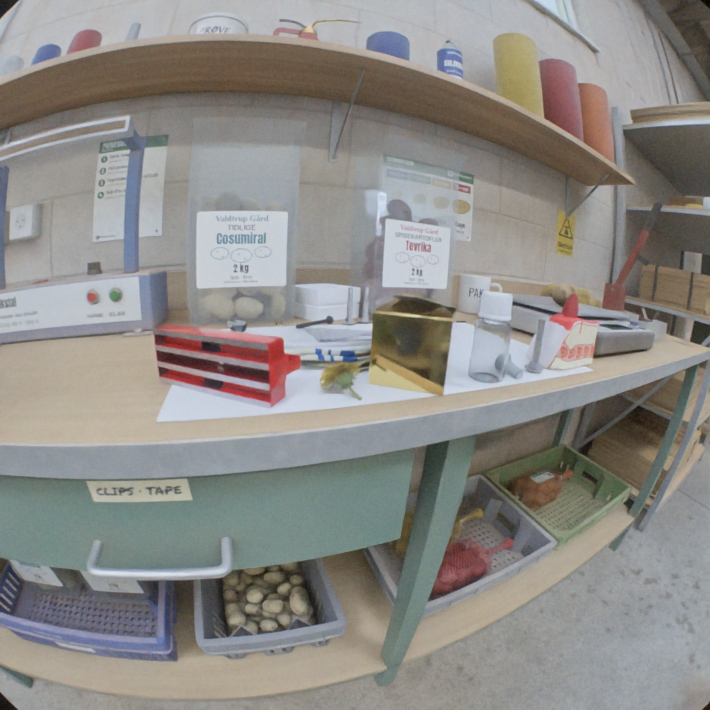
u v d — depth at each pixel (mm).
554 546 724
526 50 584
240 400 254
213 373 255
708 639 352
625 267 865
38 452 156
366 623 632
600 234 1130
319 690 551
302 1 523
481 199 885
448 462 333
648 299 1102
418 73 505
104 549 208
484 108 620
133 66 365
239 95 586
